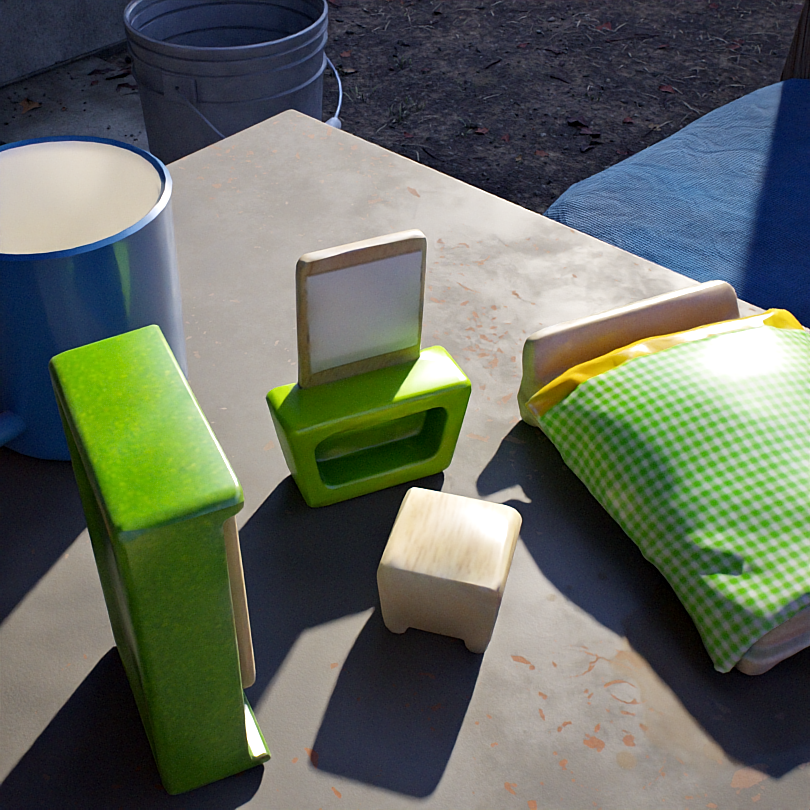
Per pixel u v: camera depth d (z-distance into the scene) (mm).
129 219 433
